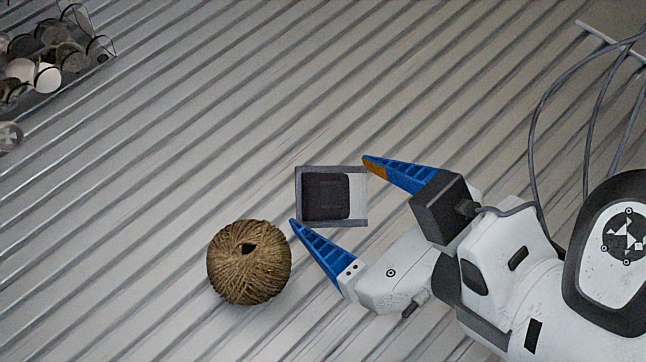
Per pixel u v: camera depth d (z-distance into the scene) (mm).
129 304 745
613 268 453
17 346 716
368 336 733
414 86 932
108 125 880
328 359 730
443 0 1034
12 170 842
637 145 903
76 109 893
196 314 741
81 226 802
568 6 1030
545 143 885
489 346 538
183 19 990
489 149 877
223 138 874
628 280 446
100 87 917
